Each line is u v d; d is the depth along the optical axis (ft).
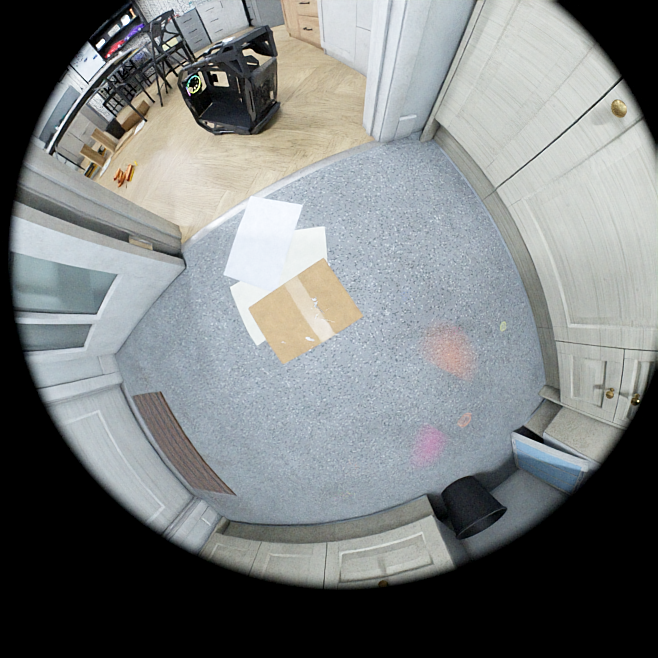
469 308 1.754
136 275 1.219
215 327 1.742
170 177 2.194
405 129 2.030
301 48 3.076
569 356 0.906
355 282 1.835
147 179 2.242
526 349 1.593
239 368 1.652
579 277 0.789
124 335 1.525
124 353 1.576
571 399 0.738
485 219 1.959
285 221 1.965
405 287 1.817
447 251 1.883
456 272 1.836
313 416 1.545
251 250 1.904
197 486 1.014
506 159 1.178
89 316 0.804
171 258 1.637
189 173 2.178
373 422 1.521
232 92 1.837
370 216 1.965
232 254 1.900
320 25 2.045
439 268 1.849
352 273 1.852
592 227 0.575
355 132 2.217
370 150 2.147
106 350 1.250
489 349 1.641
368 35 1.598
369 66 1.290
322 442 1.462
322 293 1.795
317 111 2.331
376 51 1.027
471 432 1.391
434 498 1.077
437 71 1.195
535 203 1.094
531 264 1.525
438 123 1.847
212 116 2.017
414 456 1.368
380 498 1.168
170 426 1.343
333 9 1.482
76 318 0.607
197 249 1.924
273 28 4.086
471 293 1.786
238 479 1.216
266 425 1.502
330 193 2.024
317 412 1.557
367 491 1.224
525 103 0.675
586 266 0.698
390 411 1.547
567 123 0.450
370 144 2.156
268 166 2.123
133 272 1.161
